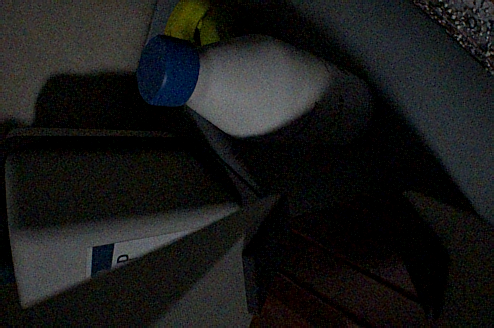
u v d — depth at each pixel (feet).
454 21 0.474
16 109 1.289
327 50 0.958
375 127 0.853
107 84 1.556
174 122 1.637
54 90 1.377
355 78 0.775
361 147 0.889
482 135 0.635
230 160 1.333
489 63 0.475
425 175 0.749
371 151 0.865
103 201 0.890
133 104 1.675
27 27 1.130
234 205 1.184
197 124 1.510
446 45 0.683
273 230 0.178
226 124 0.573
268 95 0.532
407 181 0.787
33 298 0.746
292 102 0.560
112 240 0.835
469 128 0.658
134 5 1.405
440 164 0.718
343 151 0.935
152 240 0.943
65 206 0.799
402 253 0.178
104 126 1.681
